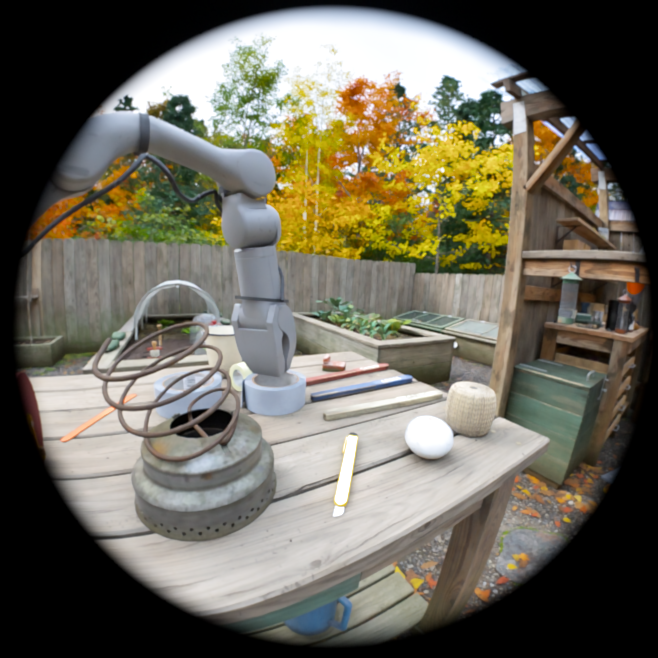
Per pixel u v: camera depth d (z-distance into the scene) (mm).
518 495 1318
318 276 4815
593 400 1313
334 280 4986
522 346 1751
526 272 1413
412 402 527
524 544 1006
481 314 4639
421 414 490
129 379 182
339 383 621
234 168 356
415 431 355
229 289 4119
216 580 183
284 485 300
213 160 341
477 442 401
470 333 4044
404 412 495
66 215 229
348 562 212
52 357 2704
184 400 418
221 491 232
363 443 392
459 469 338
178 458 223
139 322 2985
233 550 213
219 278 4024
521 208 1385
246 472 256
